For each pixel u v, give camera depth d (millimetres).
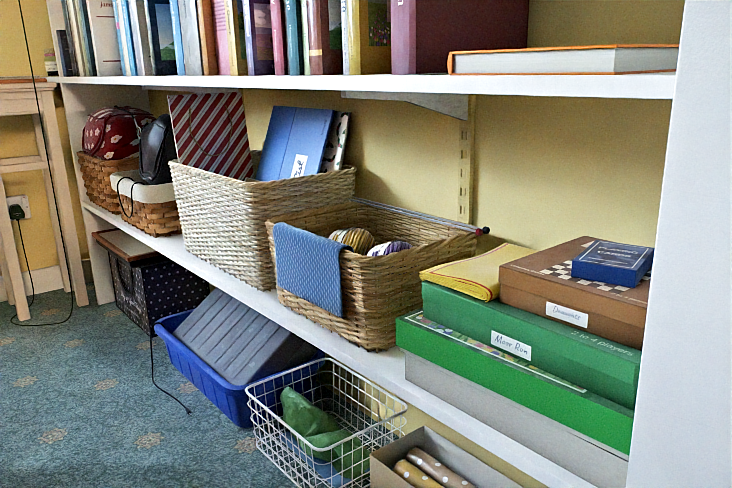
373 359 887
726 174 351
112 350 1800
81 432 1395
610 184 824
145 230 1590
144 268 1813
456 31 757
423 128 1087
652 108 759
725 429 382
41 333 1930
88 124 1862
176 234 1587
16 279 1992
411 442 1204
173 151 1570
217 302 1662
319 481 1209
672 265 387
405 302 904
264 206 1100
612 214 831
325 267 911
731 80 339
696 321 383
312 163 1266
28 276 2242
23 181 2177
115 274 2068
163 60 1398
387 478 1101
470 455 1125
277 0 922
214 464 1270
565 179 878
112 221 1777
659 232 390
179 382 1606
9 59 2070
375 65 821
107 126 1793
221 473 1241
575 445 621
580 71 519
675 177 375
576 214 876
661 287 396
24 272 2232
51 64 2063
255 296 1143
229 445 1332
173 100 1368
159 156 1573
